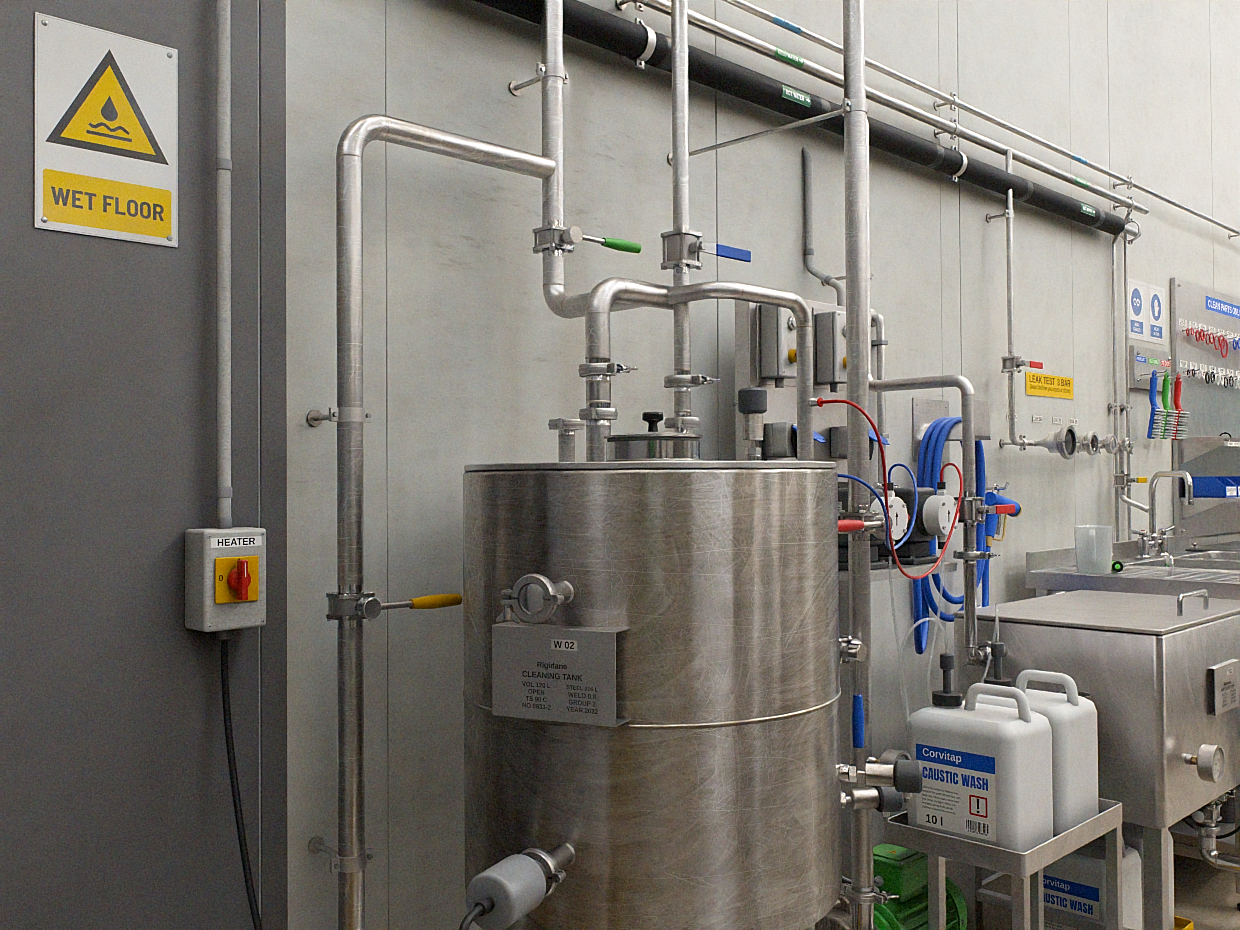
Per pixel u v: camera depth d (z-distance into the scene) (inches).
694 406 99.79
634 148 94.96
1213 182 197.02
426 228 79.93
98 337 63.98
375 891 76.13
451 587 80.95
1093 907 102.88
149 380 65.97
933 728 86.35
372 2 77.09
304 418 72.98
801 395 79.44
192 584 66.34
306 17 73.54
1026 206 146.09
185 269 67.60
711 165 101.95
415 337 79.12
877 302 120.89
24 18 61.51
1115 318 163.16
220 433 67.53
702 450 100.45
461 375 81.88
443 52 81.22
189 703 67.34
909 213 125.78
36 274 61.73
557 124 82.02
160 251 66.55
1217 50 199.63
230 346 68.04
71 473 62.84
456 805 80.95
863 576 83.59
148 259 66.05
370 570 76.26
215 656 68.52
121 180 64.91
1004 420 140.86
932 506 98.30
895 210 123.73
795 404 102.21
